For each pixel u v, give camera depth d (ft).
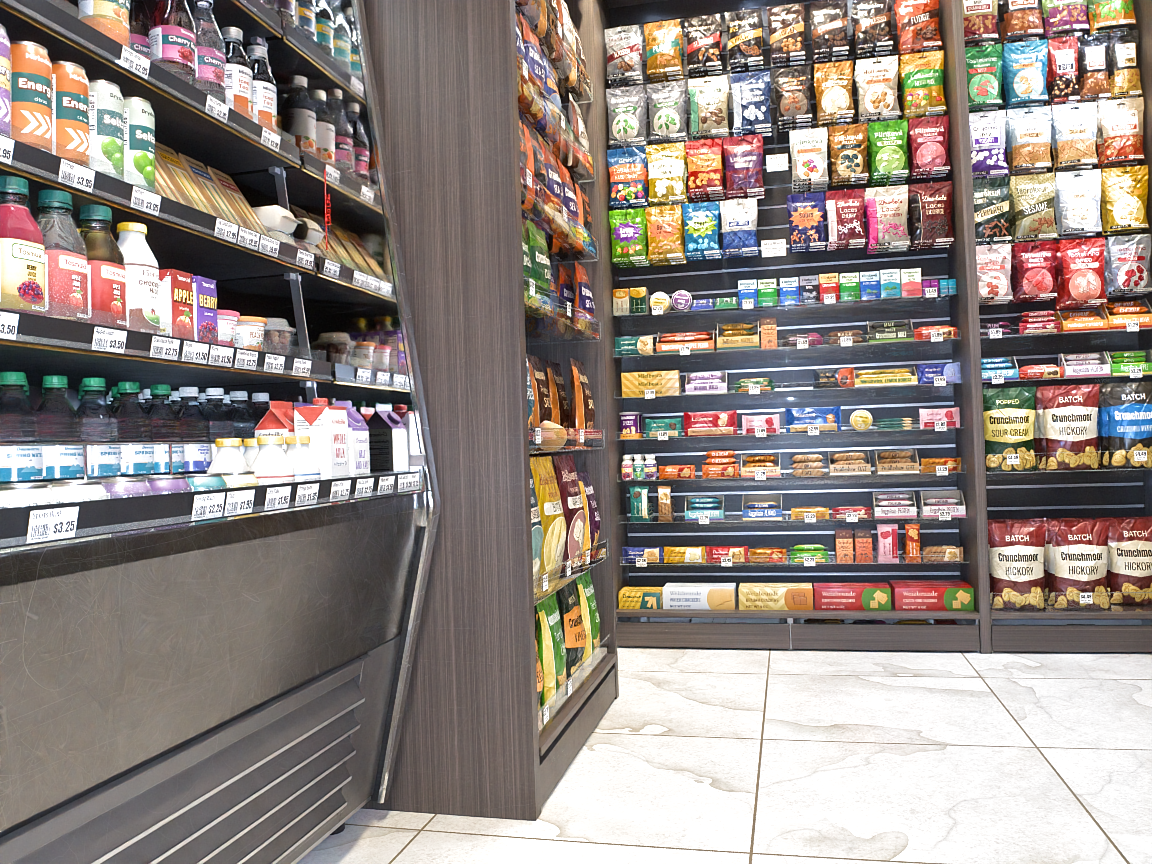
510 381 5.713
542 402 7.394
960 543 10.473
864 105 10.221
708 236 10.600
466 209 5.792
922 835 5.227
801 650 9.971
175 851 3.661
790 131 10.435
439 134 5.840
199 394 5.471
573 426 7.858
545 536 6.639
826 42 10.306
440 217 5.833
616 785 6.208
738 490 11.120
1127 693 7.822
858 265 10.814
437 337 5.830
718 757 6.689
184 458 4.884
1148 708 7.372
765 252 10.515
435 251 5.838
